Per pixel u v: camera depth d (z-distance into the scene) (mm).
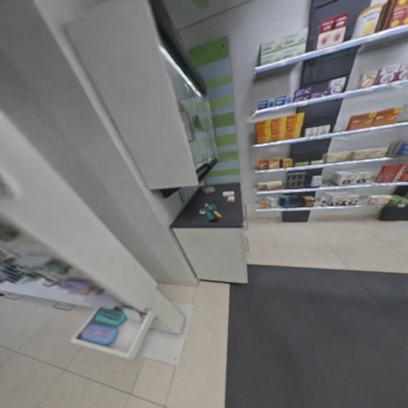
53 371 878
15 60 426
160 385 758
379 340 787
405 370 682
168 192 802
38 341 1047
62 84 444
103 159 592
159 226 810
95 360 896
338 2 839
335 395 649
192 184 645
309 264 1292
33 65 426
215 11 981
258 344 848
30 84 461
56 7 386
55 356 947
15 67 438
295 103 1039
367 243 1410
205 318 1018
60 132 550
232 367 778
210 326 969
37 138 586
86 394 769
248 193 1845
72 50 416
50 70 426
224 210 945
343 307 953
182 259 1019
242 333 908
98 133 524
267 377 727
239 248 879
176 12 1014
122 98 479
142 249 1013
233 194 1138
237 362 793
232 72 1160
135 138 558
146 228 845
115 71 436
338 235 1571
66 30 398
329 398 644
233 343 869
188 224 846
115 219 844
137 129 535
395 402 611
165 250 965
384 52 965
